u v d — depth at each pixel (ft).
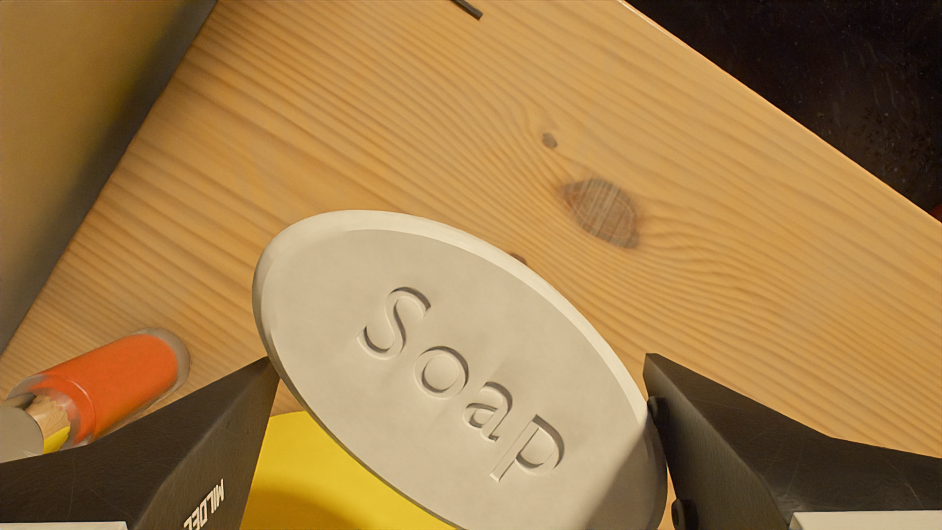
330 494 0.734
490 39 0.978
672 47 0.984
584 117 0.992
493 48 0.979
